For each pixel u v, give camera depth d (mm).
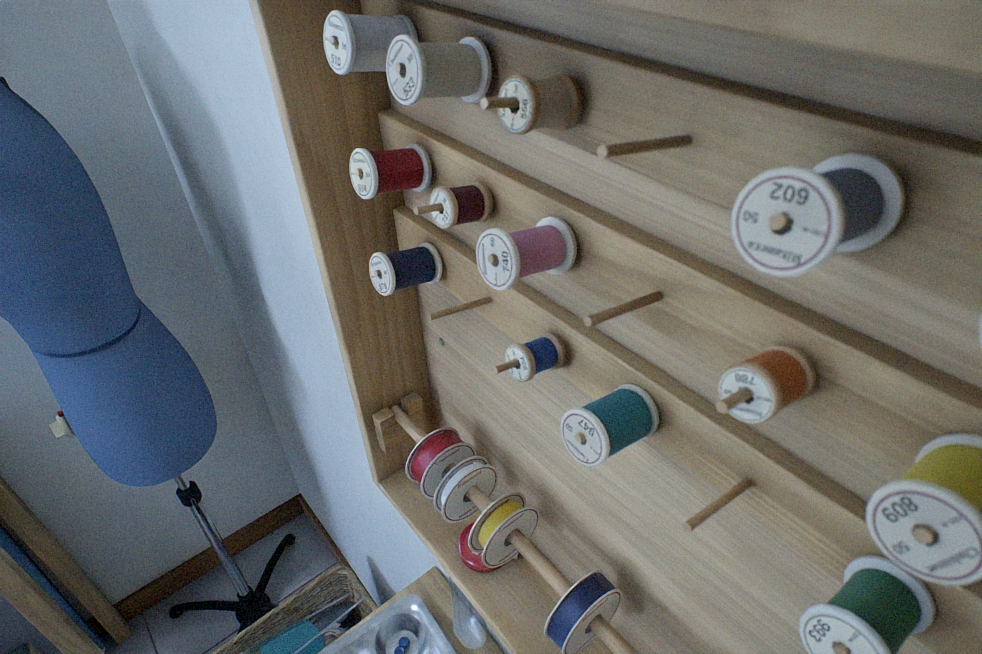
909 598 252
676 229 292
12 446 1321
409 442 661
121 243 1258
